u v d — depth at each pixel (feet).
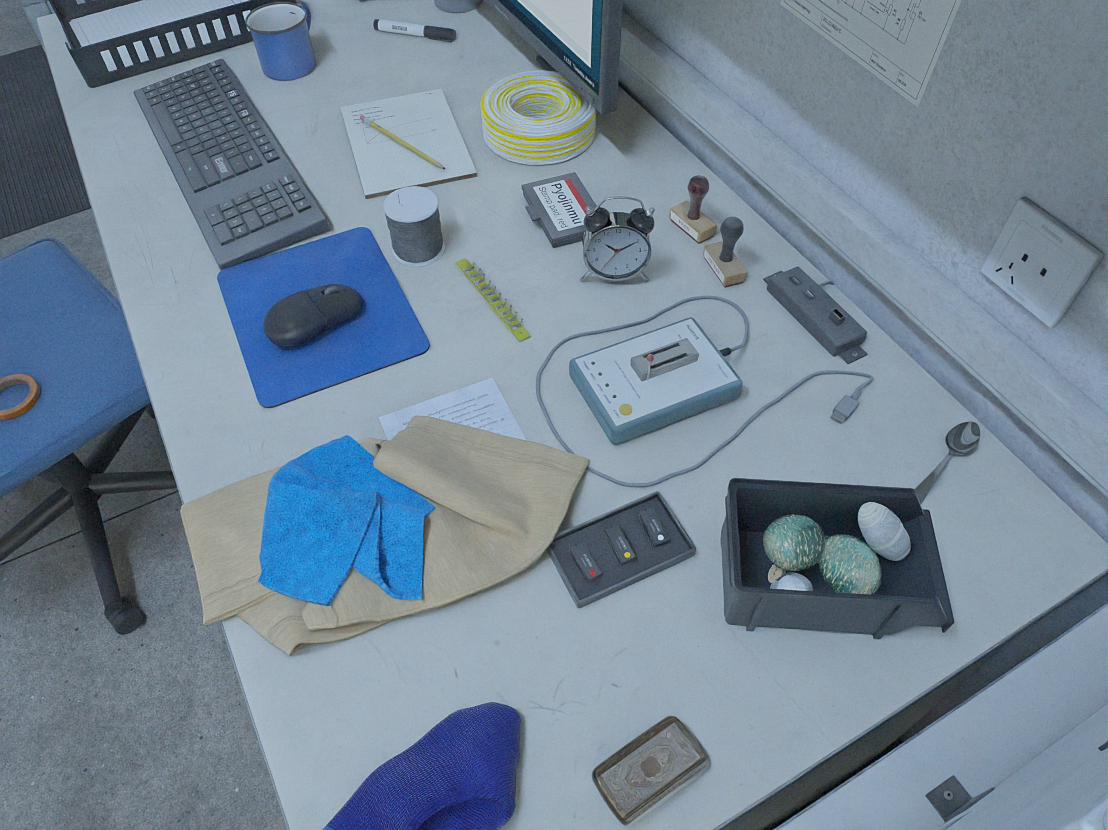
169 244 3.294
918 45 2.429
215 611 2.307
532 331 2.994
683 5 3.361
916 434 2.707
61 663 4.758
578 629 2.307
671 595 2.368
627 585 2.374
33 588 5.047
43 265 4.589
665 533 2.435
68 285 4.506
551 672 2.233
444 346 2.952
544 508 2.497
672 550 2.430
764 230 3.323
